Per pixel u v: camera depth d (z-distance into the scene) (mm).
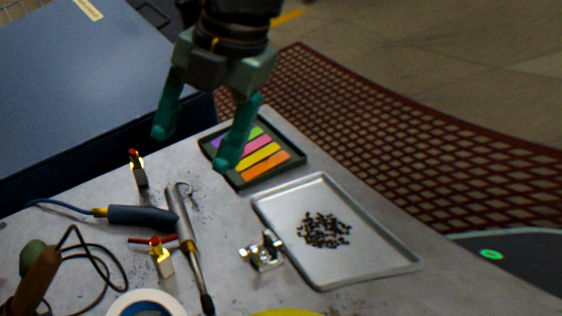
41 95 1109
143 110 918
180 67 493
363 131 1794
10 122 1077
